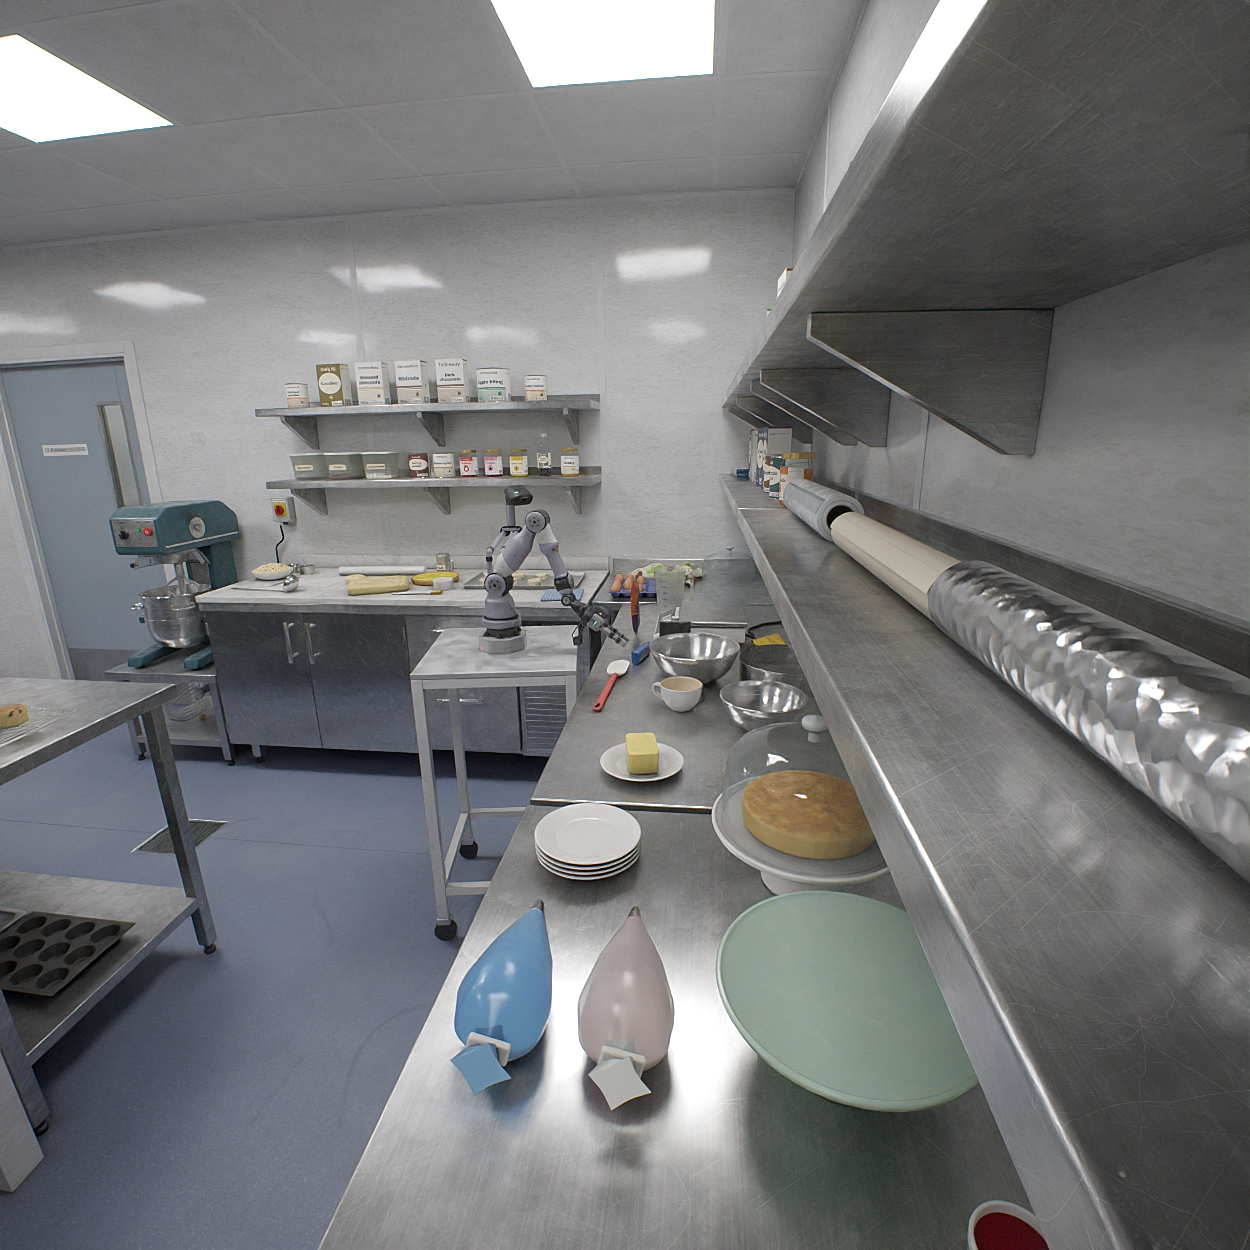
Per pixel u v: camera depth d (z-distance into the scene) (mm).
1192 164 325
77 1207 1319
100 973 1670
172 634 3146
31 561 3769
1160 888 242
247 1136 1478
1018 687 399
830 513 1227
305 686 3009
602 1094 661
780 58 1825
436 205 2965
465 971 821
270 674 3014
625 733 1490
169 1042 1718
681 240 2912
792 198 2814
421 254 3055
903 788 318
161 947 2056
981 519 902
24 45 1639
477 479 3024
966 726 384
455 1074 684
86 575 3838
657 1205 559
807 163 2462
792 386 1365
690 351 3039
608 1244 531
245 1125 1503
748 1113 639
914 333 736
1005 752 352
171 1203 1334
